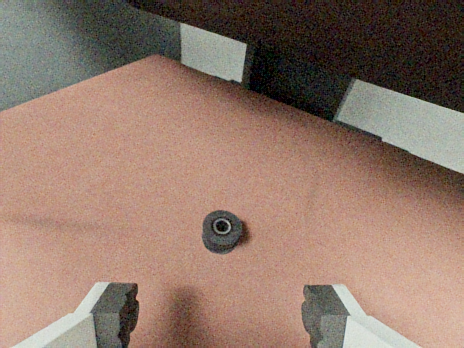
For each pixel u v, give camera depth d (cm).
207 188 18.6
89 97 25.8
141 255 14.6
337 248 16.1
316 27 16.2
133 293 9.3
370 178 21.1
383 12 12.5
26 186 17.2
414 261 16.0
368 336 7.4
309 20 15.9
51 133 21.3
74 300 12.6
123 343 8.4
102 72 41.4
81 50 36.9
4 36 28.9
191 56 54.8
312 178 20.4
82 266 13.8
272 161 21.4
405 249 16.5
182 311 12.7
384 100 39.1
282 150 22.6
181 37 53.5
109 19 38.4
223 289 13.7
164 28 48.2
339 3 13.3
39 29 31.5
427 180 21.6
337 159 22.5
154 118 24.2
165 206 17.2
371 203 19.1
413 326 13.2
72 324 7.5
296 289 14.0
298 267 15.0
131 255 14.5
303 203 18.5
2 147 19.6
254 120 25.6
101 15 37.1
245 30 21.3
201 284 13.7
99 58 39.9
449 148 37.9
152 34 46.5
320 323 8.1
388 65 16.5
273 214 17.5
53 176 18.1
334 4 13.5
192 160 20.6
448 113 35.6
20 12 29.2
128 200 17.2
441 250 16.7
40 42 32.2
